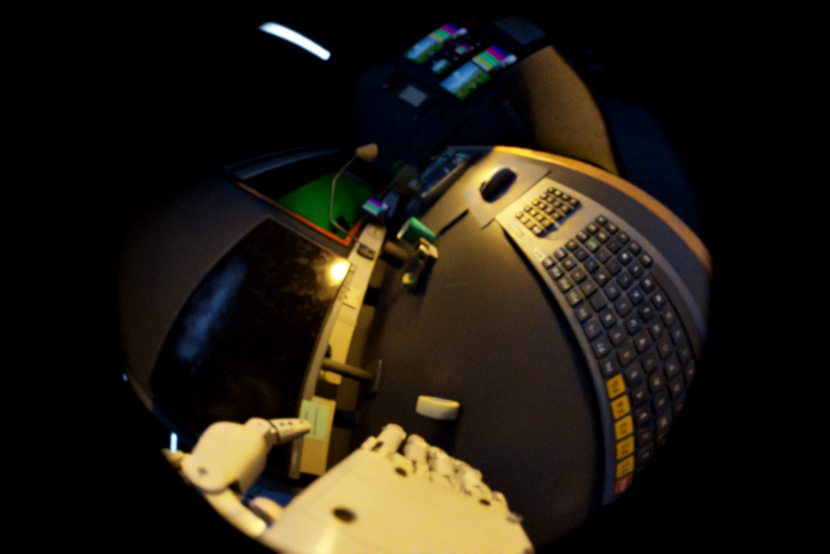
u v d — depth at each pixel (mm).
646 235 58
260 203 591
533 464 74
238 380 157
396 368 365
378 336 540
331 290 391
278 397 192
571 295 123
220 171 436
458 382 218
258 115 593
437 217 619
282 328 267
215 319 172
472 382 200
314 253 414
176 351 79
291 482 161
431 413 166
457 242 412
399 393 309
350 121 1448
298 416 195
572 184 171
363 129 1549
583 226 135
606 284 95
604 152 147
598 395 61
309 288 354
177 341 88
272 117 775
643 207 57
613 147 108
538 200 211
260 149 755
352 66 805
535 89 185
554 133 287
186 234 250
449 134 1556
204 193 341
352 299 603
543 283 180
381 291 750
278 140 980
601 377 67
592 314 98
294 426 59
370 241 875
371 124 1505
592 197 135
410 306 457
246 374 174
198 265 283
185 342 103
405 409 269
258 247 305
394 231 1239
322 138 1576
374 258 818
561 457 58
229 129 422
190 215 270
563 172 192
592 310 101
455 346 261
